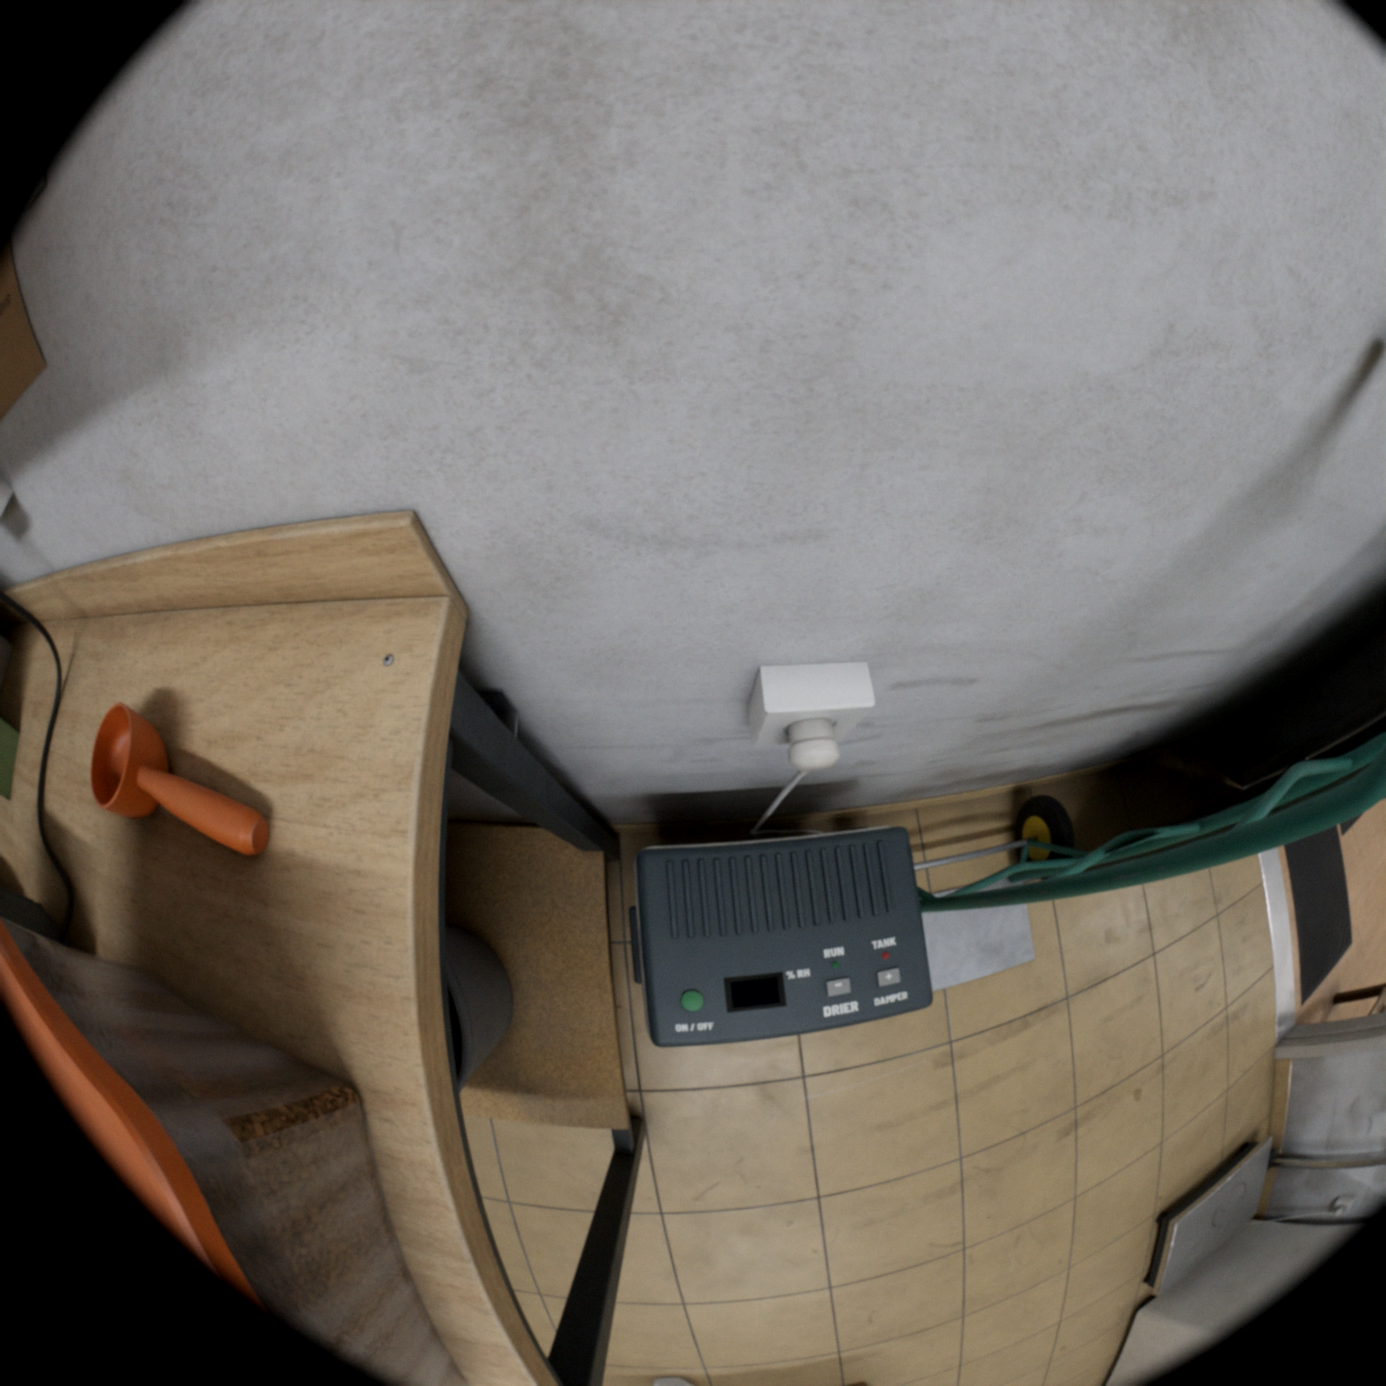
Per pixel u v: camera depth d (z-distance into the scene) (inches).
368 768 7.91
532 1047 24.00
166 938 4.49
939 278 5.79
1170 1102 28.18
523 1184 22.24
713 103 3.67
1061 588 13.36
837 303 6.13
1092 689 22.22
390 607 9.64
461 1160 4.98
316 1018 5.20
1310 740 38.97
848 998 18.53
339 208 3.48
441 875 9.28
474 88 2.88
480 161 3.70
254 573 8.12
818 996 18.48
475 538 9.25
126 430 4.14
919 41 2.95
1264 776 46.03
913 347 6.79
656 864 20.61
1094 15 2.06
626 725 18.83
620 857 39.23
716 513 9.61
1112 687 22.57
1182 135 3.17
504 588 10.78
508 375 6.41
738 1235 22.30
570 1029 25.19
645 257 5.28
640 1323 14.04
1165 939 38.92
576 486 8.54
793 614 13.10
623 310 5.89
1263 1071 27.64
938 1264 19.95
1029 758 34.49
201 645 8.11
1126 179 4.06
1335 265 3.81
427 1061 5.61
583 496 8.78
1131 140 3.52
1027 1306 13.77
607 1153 25.67
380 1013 5.70
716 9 2.64
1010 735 27.21
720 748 22.34
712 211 4.86
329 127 2.49
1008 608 14.04
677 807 33.44
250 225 2.98
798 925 20.03
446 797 10.24
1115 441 8.50
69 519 4.51
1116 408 7.76
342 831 7.20
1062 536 11.19
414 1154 4.31
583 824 25.66
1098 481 9.53
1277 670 28.66
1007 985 36.59
